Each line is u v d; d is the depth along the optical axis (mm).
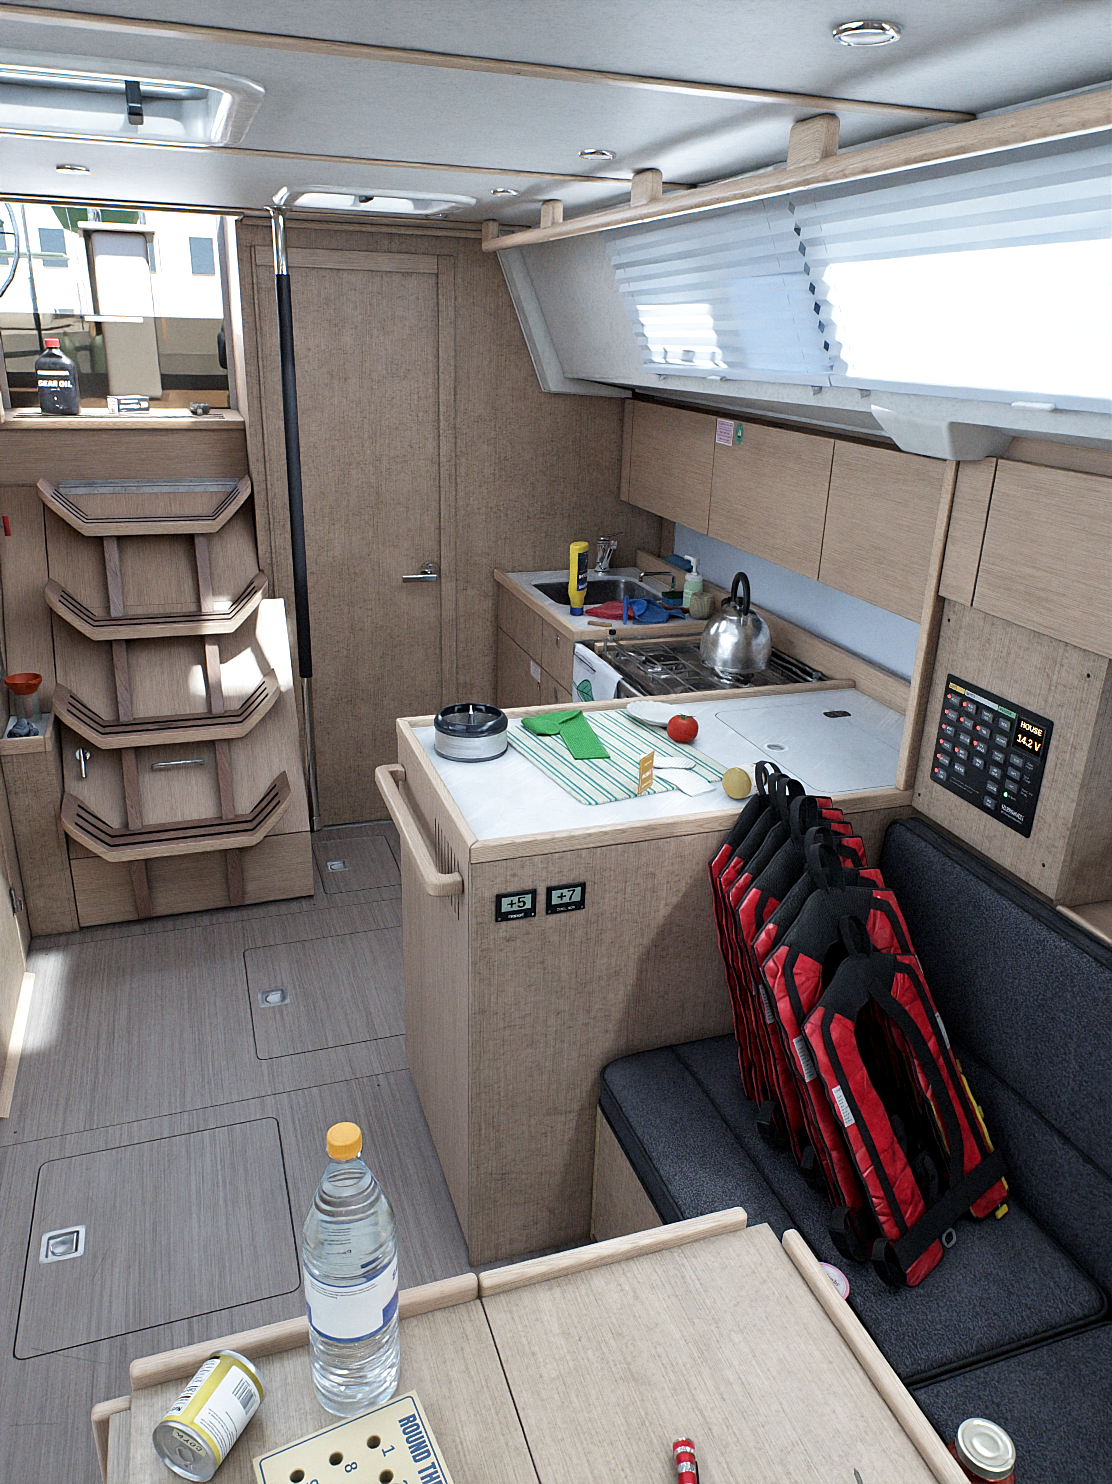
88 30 1051
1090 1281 1555
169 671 3279
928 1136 1673
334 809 3823
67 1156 2323
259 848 3256
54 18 983
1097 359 1283
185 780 3218
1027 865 1754
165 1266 2064
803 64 1091
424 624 3687
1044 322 1338
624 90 1241
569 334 3214
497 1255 2096
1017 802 1758
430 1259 2099
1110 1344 1450
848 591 2505
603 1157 2031
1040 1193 1668
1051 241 1268
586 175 1974
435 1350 1117
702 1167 1727
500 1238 2082
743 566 3324
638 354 2763
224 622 3235
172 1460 991
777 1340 1142
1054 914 1681
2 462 3258
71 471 3329
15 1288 2008
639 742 2243
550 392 3541
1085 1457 1293
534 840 1783
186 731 3127
